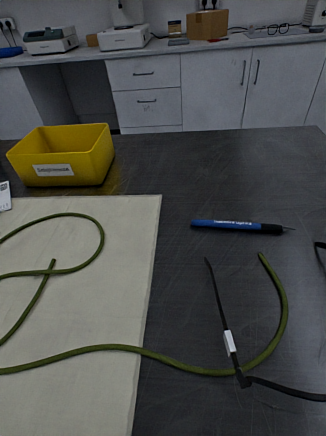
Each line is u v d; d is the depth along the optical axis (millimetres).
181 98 1646
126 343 226
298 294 248
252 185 391
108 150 460
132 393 197
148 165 465
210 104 1642
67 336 236
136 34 1451
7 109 1781
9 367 215
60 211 381
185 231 328
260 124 1711
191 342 223
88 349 220
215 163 450
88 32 1908
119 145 540
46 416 191
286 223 323
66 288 276
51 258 311
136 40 1472
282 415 180
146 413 187
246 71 1487
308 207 342
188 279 272
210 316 239
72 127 474
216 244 306
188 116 1711
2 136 1945
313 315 231
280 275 266
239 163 443
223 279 268
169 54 1455
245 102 1615
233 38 1495
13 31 1943
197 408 187
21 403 198
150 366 211
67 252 316
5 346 233
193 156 476
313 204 346
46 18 1866
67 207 387
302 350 210
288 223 322
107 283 276
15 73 1600
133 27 1566
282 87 1533
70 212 369
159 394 196
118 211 370
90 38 1730
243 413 183
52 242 332
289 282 259
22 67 1614
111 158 477
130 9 1607
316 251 285
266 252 291
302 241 298
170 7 1763
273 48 1394
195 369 201
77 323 244
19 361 222
